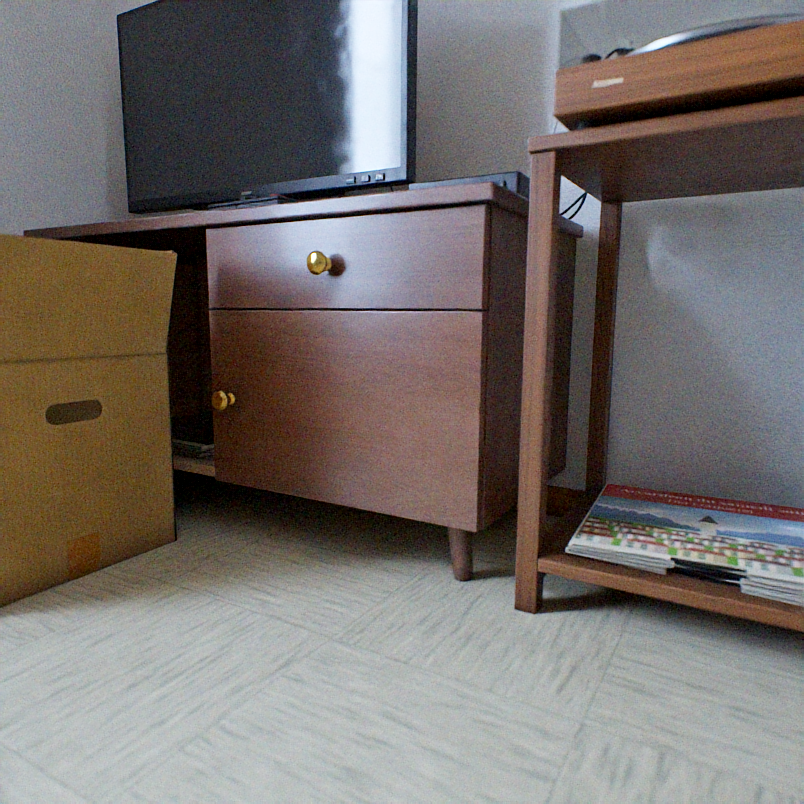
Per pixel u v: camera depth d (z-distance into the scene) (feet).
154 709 2.008
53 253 2.644
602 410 3.567
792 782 1.728
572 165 2.623
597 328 3.527
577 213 3.680
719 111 2.079
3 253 2.480
